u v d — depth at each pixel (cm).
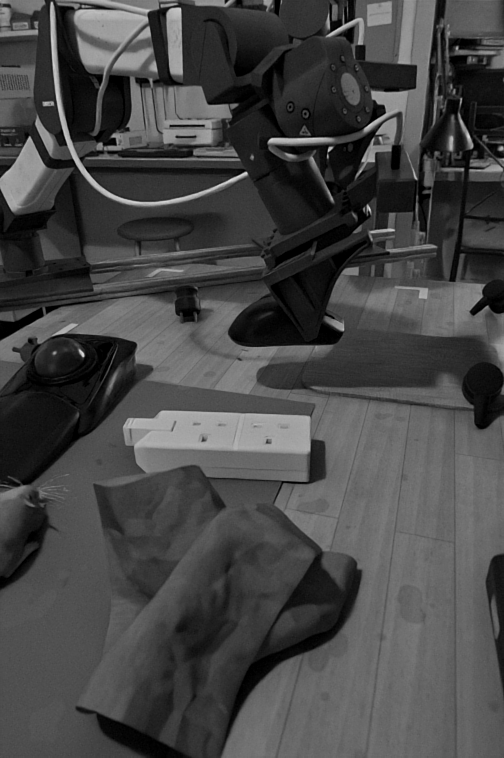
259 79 42.6
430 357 65.2
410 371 62.2
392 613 34.3
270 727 28.4
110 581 35.2
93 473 47.4
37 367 56.2
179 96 247.3
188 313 78.4
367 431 52.4
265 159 46.5
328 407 56.5
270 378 62.5
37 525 40.6
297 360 66.4
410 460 48.2
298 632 31.3
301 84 41.3
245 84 44.3
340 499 43.9
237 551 30.7
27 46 258.4
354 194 48.3
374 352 66.8
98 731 28.2
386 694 29.8
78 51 56.3
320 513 42.5
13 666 31.6
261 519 32.4
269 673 31.0
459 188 296.9
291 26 62.8
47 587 36.6
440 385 59.1
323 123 41.5
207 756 26.8
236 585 30.2
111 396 57.0
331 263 48.3
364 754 27.1
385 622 33.8
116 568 34.6
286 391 59.7
